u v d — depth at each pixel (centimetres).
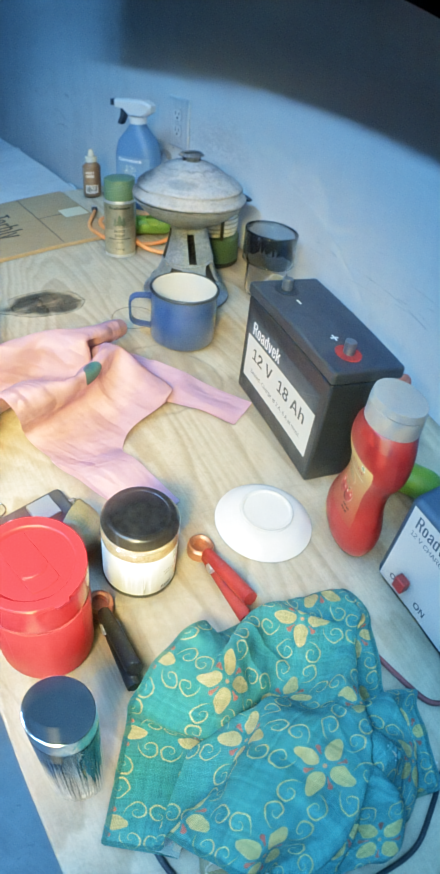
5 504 61.3
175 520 49.2
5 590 42.1
